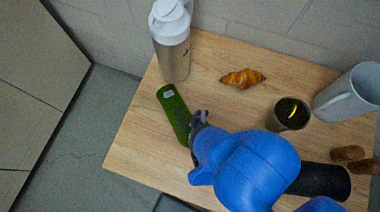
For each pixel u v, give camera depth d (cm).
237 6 69.6
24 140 116.1
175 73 69.9
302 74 77.9
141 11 89.0
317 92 75.7
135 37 109.9
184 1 53.3
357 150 59.5
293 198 64.9
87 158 141.1
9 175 114.2
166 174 67.2
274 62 79.5
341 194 56.9
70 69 132.5
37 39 103.3
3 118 99.9
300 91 75.9
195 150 39.7
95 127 147.7
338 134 71.0
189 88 76.3
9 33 89.7
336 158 66.1
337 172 58.2
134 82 158.2
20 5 90.3
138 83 157.9
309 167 58.9
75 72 138.0
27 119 113.4
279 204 64.4
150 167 67.9
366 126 71.8
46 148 143.2
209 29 84.7
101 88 156.8
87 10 102.3
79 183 136.3
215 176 25.3
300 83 76.8
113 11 95.8
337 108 62.3
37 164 140.0
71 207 131.9
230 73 74.5
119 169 67.7
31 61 104.2
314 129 71.6
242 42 82.2
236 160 24.4
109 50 135.3
